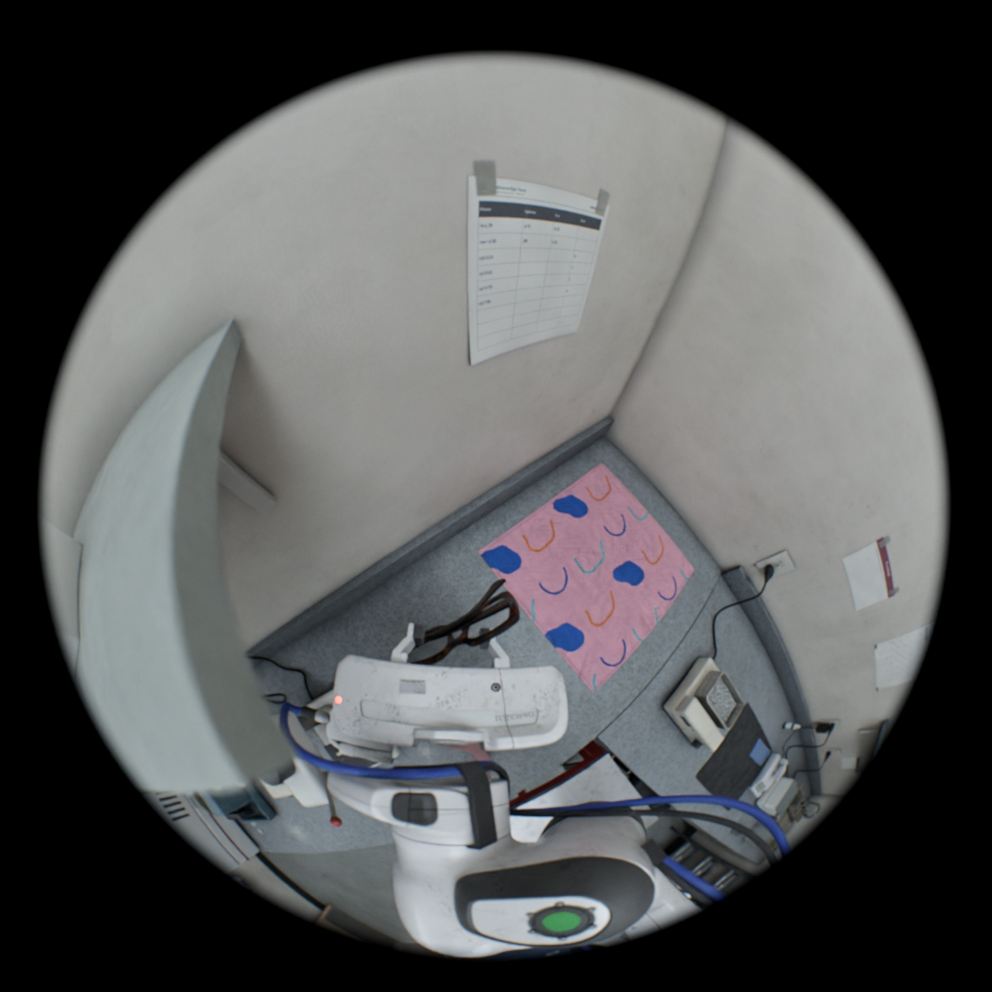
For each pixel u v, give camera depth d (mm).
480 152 62
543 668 200
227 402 115
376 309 150
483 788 96
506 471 561
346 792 65
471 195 98
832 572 236
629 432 695
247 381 118
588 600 557
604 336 363
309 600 414
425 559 581
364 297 136
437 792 85
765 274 146
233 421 128
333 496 279
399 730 137
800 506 308
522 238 152
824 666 225
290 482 217
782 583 397
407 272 138
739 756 295
